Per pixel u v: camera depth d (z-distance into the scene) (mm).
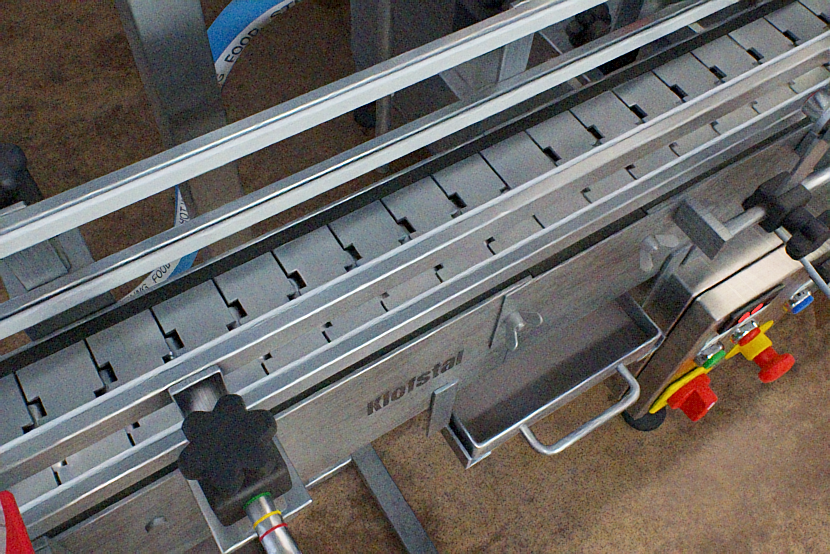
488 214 360
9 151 362
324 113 398
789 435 1373
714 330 628
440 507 1277
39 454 293
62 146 1636
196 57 465
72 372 412
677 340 658
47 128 1660
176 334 435
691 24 593
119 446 392
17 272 380
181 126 501
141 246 410
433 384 508
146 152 1638
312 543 1237
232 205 427
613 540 1262
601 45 509
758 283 620
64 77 1739
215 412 300
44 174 1595
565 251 470
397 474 1302
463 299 414
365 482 1271
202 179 550
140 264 408
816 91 455
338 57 1815
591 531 1268
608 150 384
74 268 431
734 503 1304
